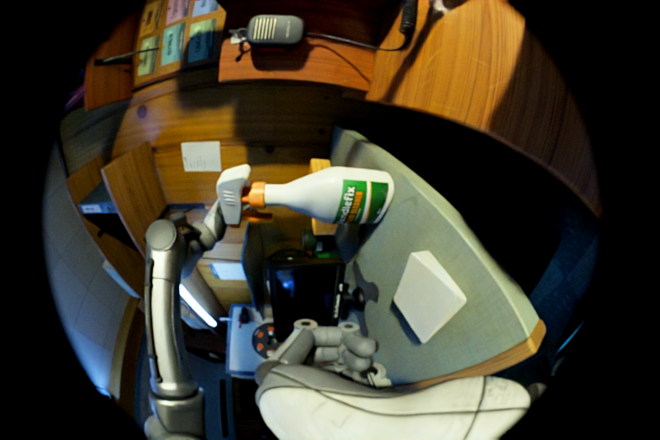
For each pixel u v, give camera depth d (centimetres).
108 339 38.4
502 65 5.2
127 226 31.3
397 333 18.9
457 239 12.1
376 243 26.5
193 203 59.0
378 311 24.4
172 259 18.5
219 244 73.6
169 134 40.9
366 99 29.9
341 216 22.7
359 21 18.9
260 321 84.9
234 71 22.1
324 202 21.0
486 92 7.8
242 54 20.4
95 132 25.4
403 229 19.9
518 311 5.6
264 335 72.8
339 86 29.2
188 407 8.7
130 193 32.2
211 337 113.0
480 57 6.8
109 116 26.2
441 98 13.0
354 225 35.5
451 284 11.5
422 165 55.5
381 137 56.0
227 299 105.6
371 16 18.1
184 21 18.8
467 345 8.8
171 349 12.6
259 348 67.2
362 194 20.7
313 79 25.8
